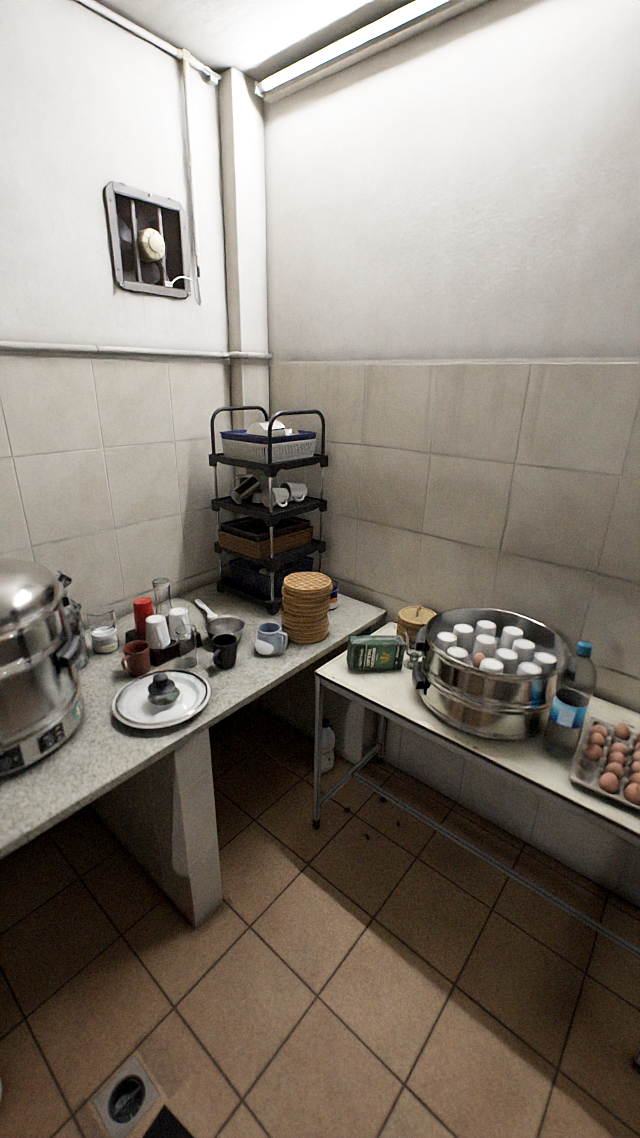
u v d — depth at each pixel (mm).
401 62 1439
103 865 1782
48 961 1484
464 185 1420
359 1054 1289
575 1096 1215
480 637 1508
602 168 1206
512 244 1381
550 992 1427
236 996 1408
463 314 1521
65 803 1092
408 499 1826
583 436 1390
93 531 1770
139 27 1455
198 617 1952
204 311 1895
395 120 1496
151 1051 1288
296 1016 1365
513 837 1917
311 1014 1370
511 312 1430
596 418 1357
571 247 1292
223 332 1985
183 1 1366
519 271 1388
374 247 1652
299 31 1481
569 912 1539
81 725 1338
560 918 1627
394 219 1581
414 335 1644
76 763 1206
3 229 1351
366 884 1730
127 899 1666
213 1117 1172
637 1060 1252
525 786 1252
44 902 1653
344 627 1892
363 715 2142
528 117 1276
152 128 1580
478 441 1593
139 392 1770
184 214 1723
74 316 1546
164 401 1855
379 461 1865
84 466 1685
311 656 1690
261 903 1662
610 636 1488
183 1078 1238
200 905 1565
